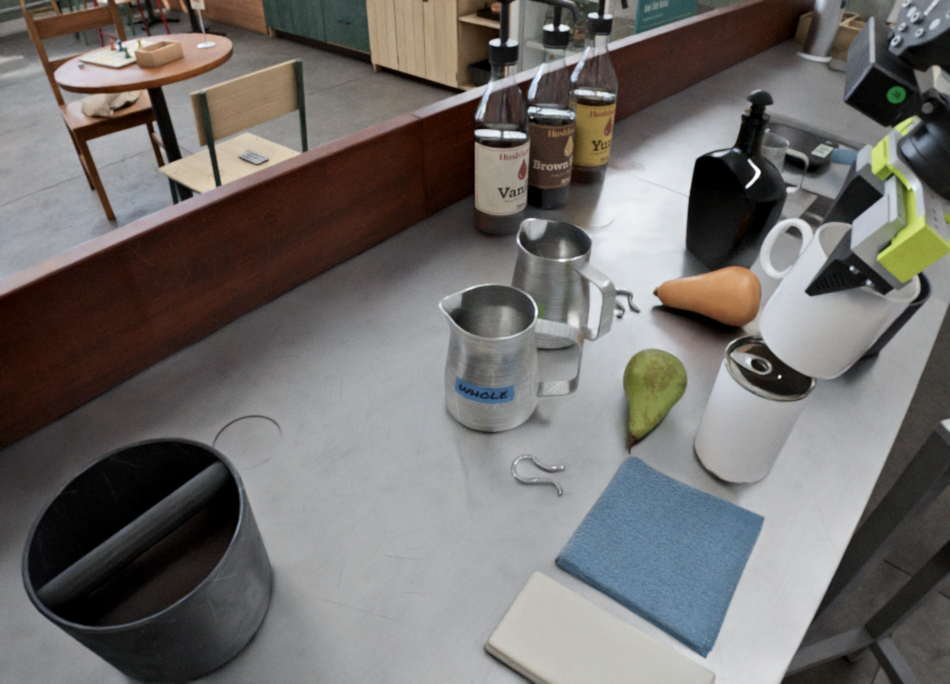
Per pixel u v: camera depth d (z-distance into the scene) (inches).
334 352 25.98
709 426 20.48
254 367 25.26
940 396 72.47
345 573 18.34
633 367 22.75
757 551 18.77
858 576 31.54
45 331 21.07
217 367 25.25
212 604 14.19
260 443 22.19
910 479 26.96
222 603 14.54
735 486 20.71
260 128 136.80
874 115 12.31
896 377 24.73
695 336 26.79
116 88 75.61
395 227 32.83
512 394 21.56
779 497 20.31
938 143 13.22
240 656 16.30
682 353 25.94
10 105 156.63
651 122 45.88
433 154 32.43
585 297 25.25
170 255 23.66
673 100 49.83
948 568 37.39
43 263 20.83
